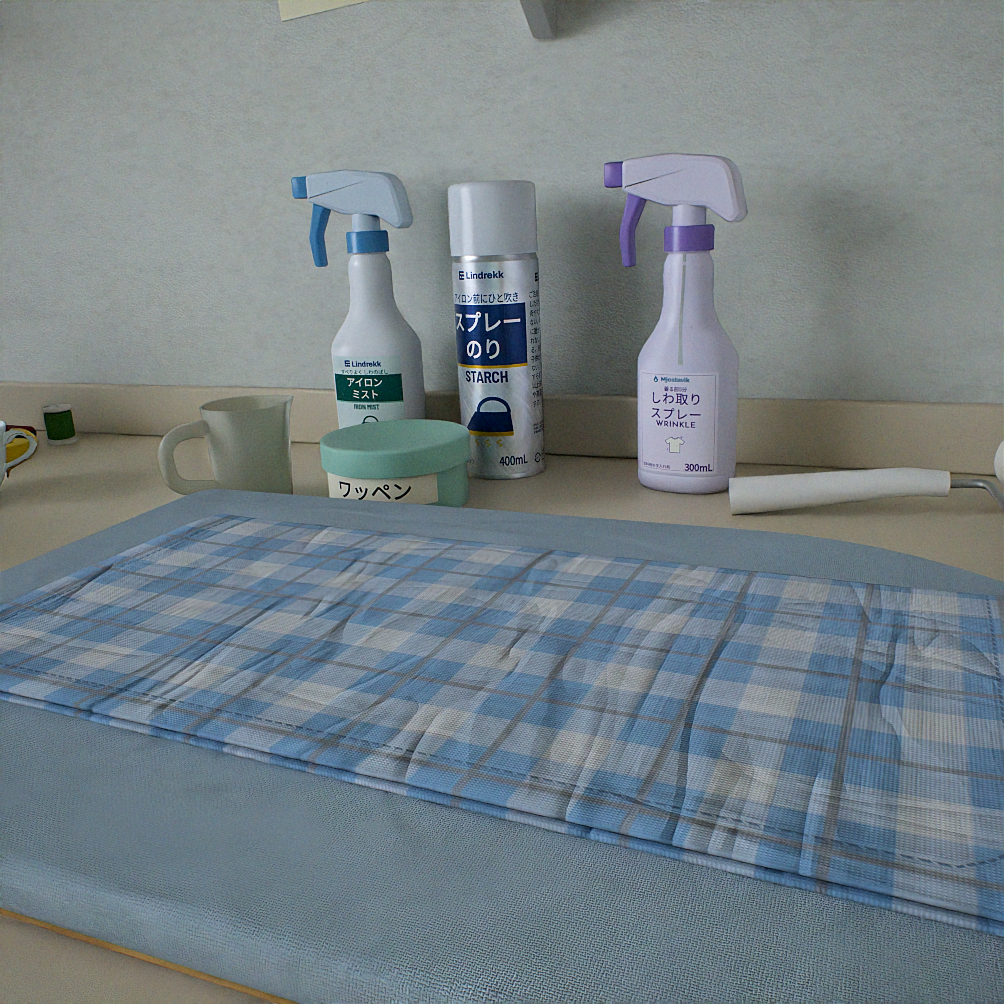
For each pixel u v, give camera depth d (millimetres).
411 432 650
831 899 224
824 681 320
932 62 609
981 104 606
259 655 360
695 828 244
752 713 301
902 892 218
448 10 712
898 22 610
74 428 952
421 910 227
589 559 448
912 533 547
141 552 482
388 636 371
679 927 218
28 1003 238
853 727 291
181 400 892
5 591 451
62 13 836
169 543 494
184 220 852
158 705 323
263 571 450
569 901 228
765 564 439
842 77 630
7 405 977
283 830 260
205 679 342
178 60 807
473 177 742
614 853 244
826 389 692
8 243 934
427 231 770
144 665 356
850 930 214
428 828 258
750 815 250
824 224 660
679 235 605
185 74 809
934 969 202
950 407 650
